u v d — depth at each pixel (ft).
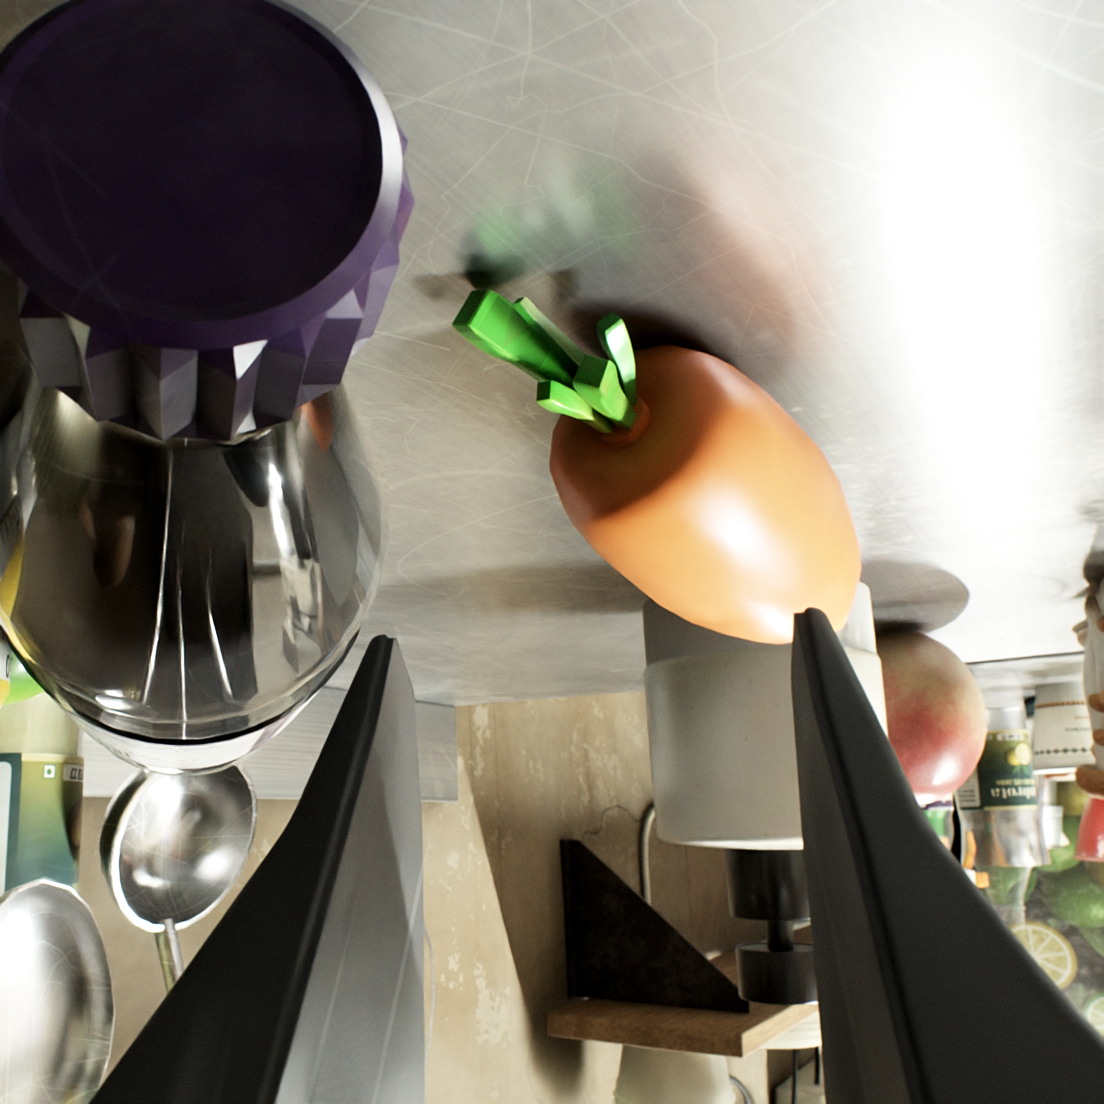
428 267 0.492
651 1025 2.434
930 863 0.265
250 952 0.306
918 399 0.642
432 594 1.212
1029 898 7.666
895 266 0.483
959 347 0.567
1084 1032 0.226
